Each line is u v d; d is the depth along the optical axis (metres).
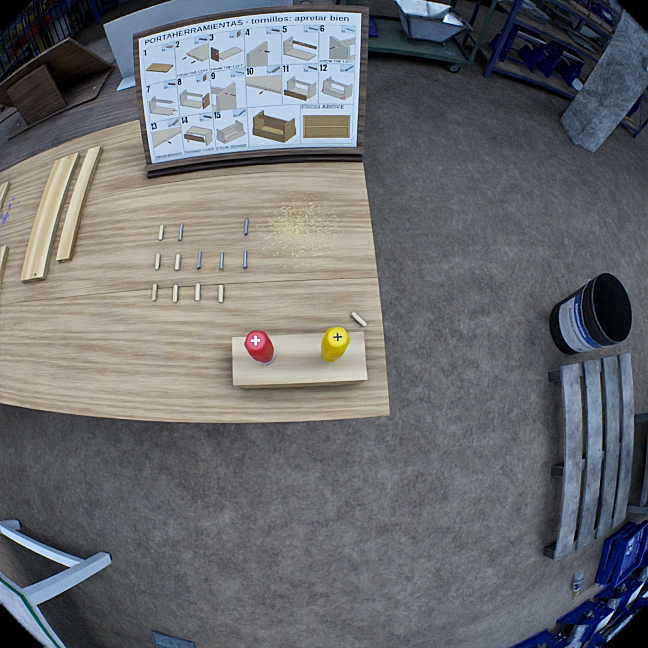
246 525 1.220
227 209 0.675
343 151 0.687
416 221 1.567
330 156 0.703
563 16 2.037
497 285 1.512
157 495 1.224
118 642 0.931
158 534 1.178
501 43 1.566
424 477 1.298
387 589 1.163
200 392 0.589
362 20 0.492
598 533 1.100
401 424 1.349
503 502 1.272
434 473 1.303
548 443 1.341
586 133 1.664
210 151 0.671
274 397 0.594
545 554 1.171
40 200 0.674
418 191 1.609
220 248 0.654
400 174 1.629
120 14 2.202
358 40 0.525
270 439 1.314
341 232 0.672
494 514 1.258
